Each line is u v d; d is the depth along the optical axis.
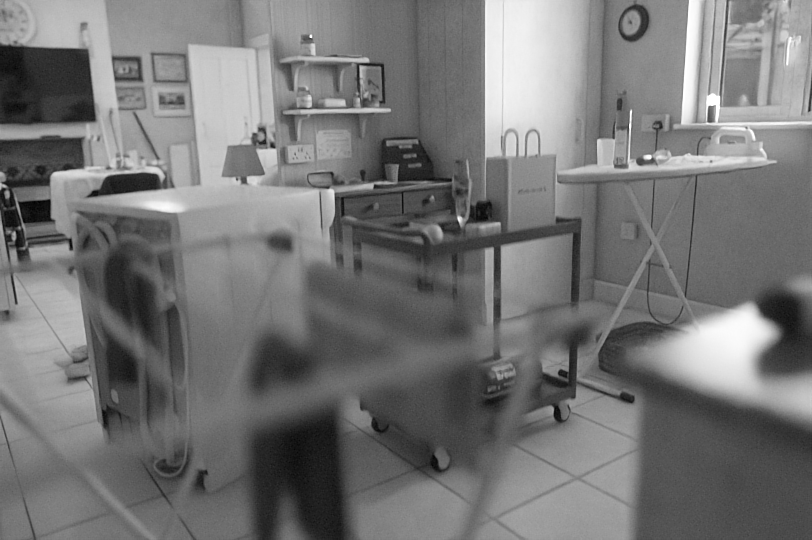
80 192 4.881
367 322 0.678
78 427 2.529
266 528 0.499
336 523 0.507
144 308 0.846
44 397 2.822
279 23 3.241
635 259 3.826
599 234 4.008
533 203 2.261
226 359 2.044
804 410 0.496
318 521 0.514
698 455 0.574
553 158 2.280
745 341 0.648
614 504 1.932
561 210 3.817
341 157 3.562
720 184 3.347
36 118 6.225
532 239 2.155
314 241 0.955
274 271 1.023
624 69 3.695
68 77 6.292
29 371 3.132
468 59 3.402
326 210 2.318
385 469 2.162
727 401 0.531
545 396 2.328
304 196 2.230
